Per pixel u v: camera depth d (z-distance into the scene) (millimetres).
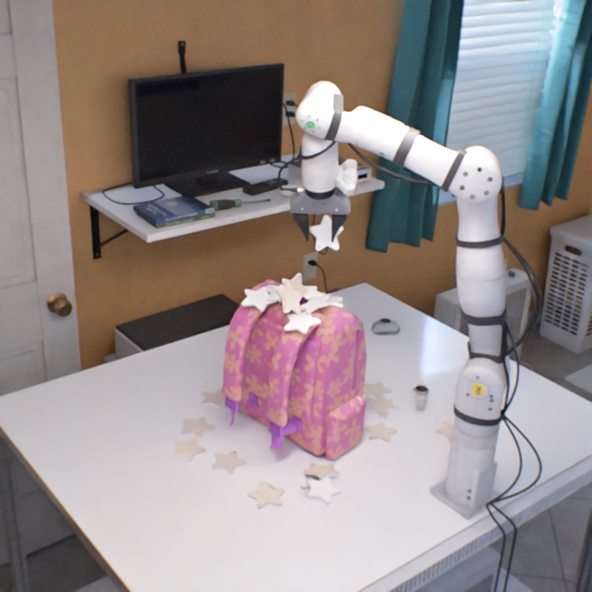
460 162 1524
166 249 2942
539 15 3790
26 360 2615
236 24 2787
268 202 2650
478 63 3653
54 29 2422
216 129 2670
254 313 1890
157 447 1970
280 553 1677
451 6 3244
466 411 1724
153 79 2471
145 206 2494
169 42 2660
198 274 3069
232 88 2651
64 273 2584
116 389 2184
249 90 2693
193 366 2302
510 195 4069
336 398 1907
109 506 1780
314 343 1837
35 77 2309
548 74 3814
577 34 3692
